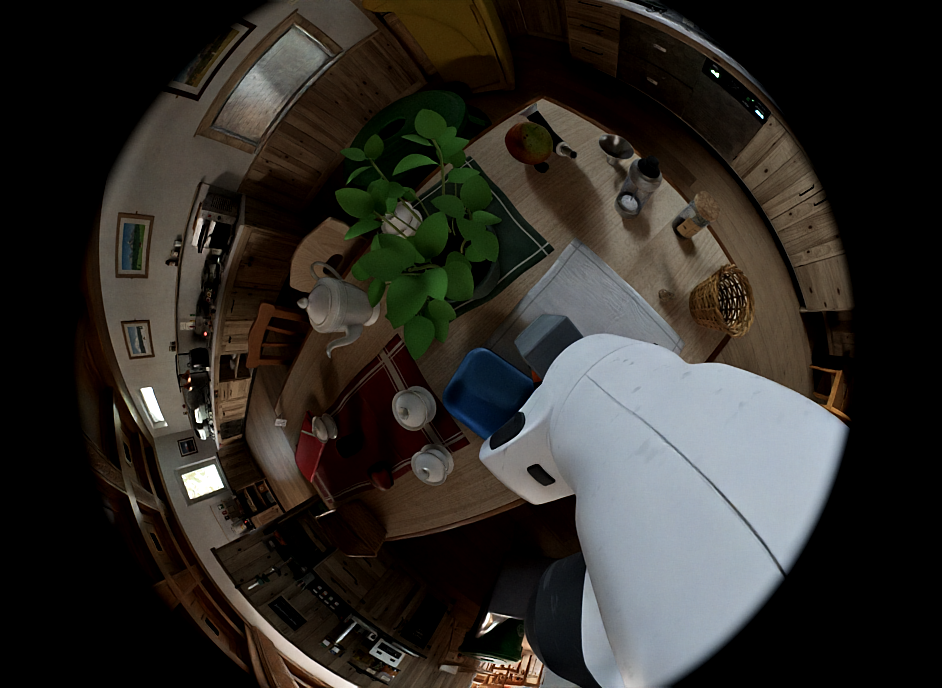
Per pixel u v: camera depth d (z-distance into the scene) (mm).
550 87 899
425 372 533
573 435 78
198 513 1339
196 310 1309
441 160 216
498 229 451
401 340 552
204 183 669
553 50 754
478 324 481
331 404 678
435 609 1263
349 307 449
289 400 806
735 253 601
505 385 465
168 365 1282
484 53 650
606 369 79
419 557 1587
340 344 443
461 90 1060
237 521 1959
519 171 421
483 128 609
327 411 690
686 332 317
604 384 75
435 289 207
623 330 374
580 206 383
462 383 499
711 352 290
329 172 1683
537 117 303
